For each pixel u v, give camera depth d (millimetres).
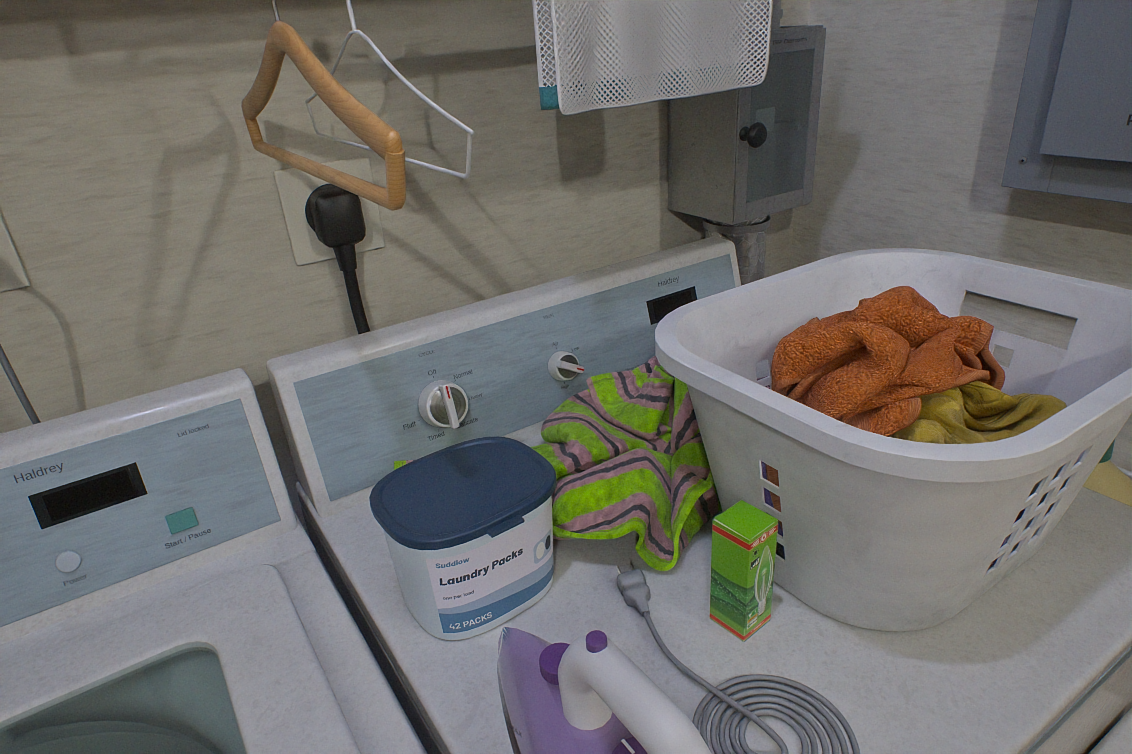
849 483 514
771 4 804
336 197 858
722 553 589
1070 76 834
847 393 599
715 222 1160
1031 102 899
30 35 690
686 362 591
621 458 732
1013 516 551
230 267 859
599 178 1103
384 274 967
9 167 715
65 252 765
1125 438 1008
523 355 913
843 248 1304
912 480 484
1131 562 658
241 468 756
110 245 785
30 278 756
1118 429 603
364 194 502
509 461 665
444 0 888
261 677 581
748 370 748
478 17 918
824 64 1226
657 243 1212
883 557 542
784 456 561
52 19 695
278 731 535
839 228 1298
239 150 822
